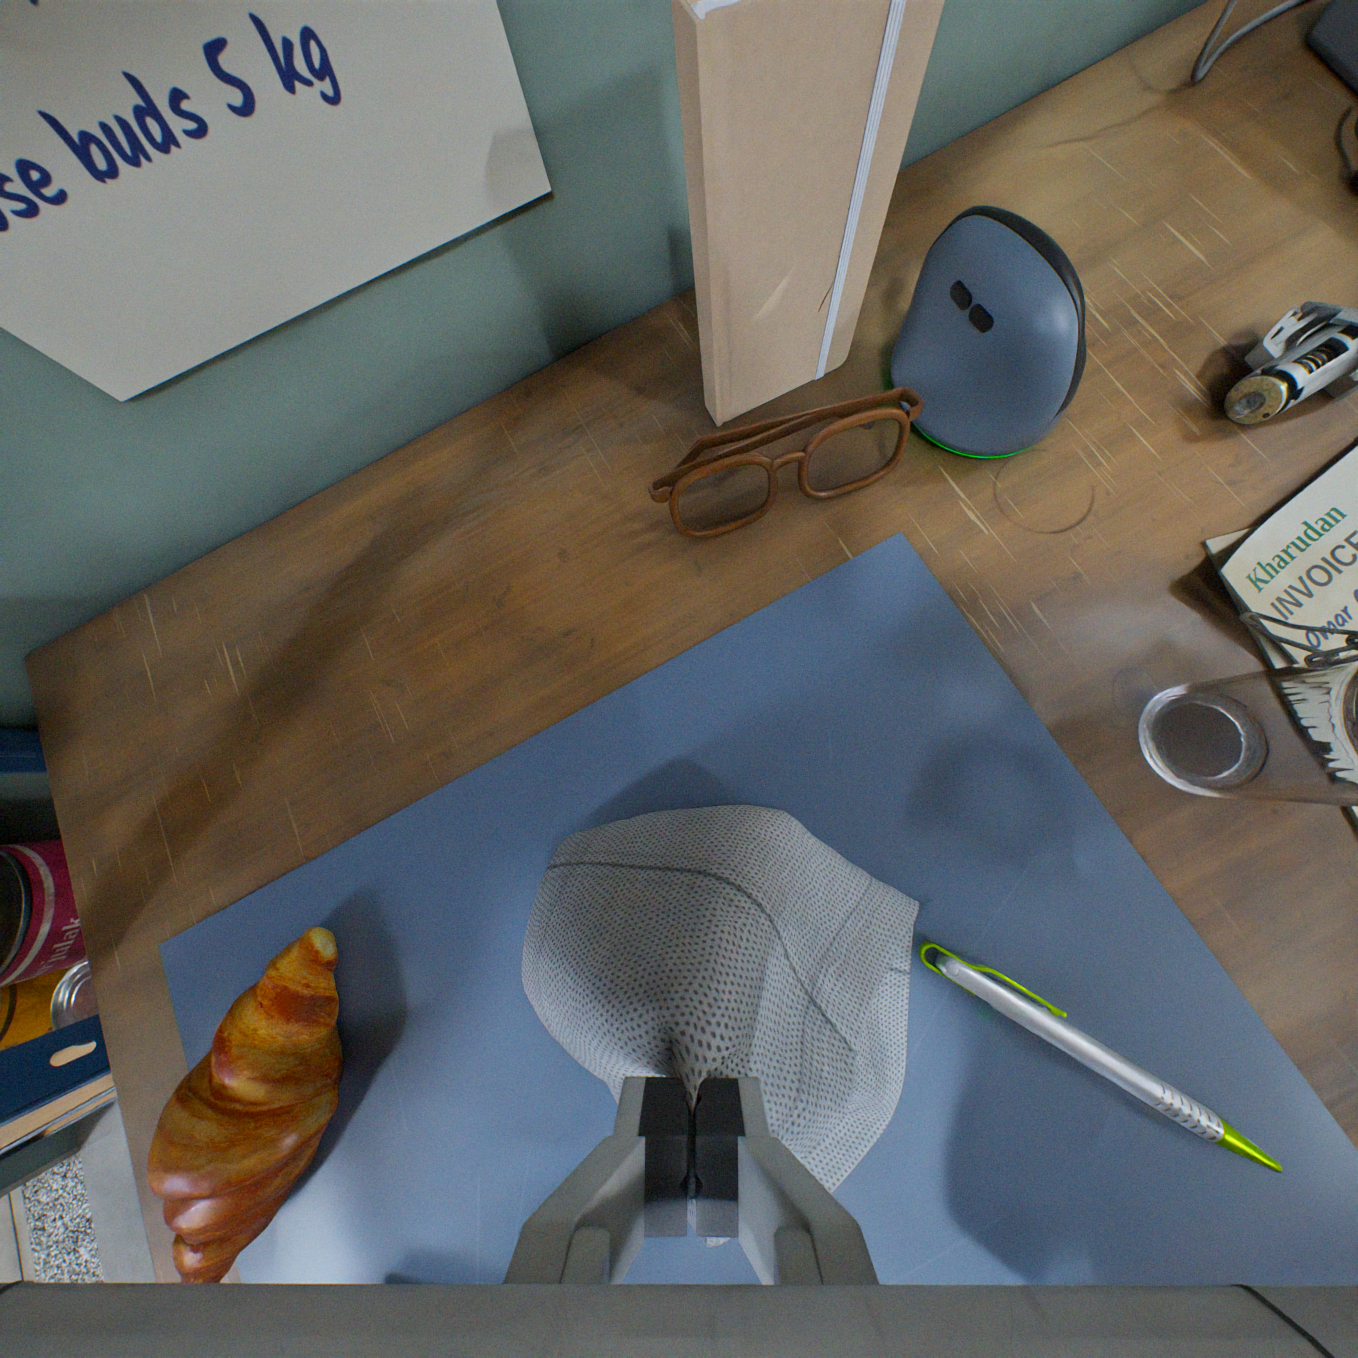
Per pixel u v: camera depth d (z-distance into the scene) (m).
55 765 0.256
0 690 0.289
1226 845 0.194
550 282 0.240
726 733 0.222
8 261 0.152
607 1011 0.121
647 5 0.174
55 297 0.163
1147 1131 0.178
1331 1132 0.173
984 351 0.198
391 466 0.271
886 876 0.204
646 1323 0.053
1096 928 0.192
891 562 0.230
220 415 0.220
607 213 0.225
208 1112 0.178
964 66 0.246
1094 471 0.229
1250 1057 0.179
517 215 0.209
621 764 0.224
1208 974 0.185
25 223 0.147
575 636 0.240
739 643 0.230
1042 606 0.220
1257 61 0.265
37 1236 0.926
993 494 0.232
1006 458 0.235
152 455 0.221
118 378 0.189
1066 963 0.191
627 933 0.141
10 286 0.156
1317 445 0.221
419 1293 0.056
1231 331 0.236
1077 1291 0.056
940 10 0.135
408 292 0.214
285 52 0.143
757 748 0.219
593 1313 0.054
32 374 0.179
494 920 0.216
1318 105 0.256
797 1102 0.117
